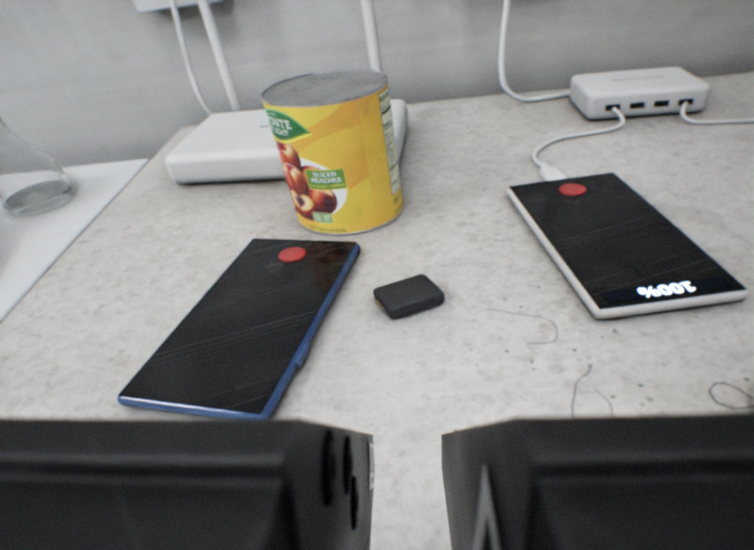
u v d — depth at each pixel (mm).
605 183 363
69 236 477
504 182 401
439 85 586
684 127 445
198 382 250
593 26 536
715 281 264
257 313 289
